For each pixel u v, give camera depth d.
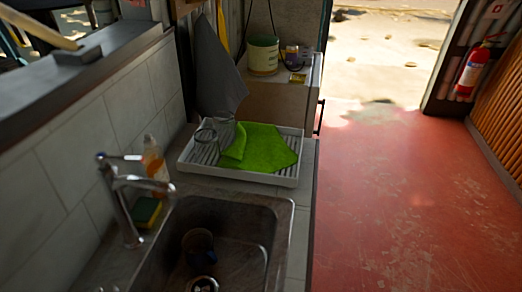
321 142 2.552
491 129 2.434
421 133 2.691
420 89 3.391
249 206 0.850
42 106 0.498
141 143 0.854
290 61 1.611
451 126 2.795
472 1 2.344
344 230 1.841
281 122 1.632
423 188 2.142
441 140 2.613
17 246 0.508
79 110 0.603
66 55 0.589
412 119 2.875
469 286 1.575
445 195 2.091
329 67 3.825
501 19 2.397
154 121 0.910
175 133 1.068
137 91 0.799
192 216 0.905
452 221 1.911
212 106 1.151
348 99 3.165
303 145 1.061
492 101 2.478
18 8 1.848
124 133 0.767
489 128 2.466
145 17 0.848
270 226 0.857
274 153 0.968
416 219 1.919
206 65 1.085
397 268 1.647
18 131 0.463
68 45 0.603
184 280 0.832
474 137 2.640
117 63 0.677
